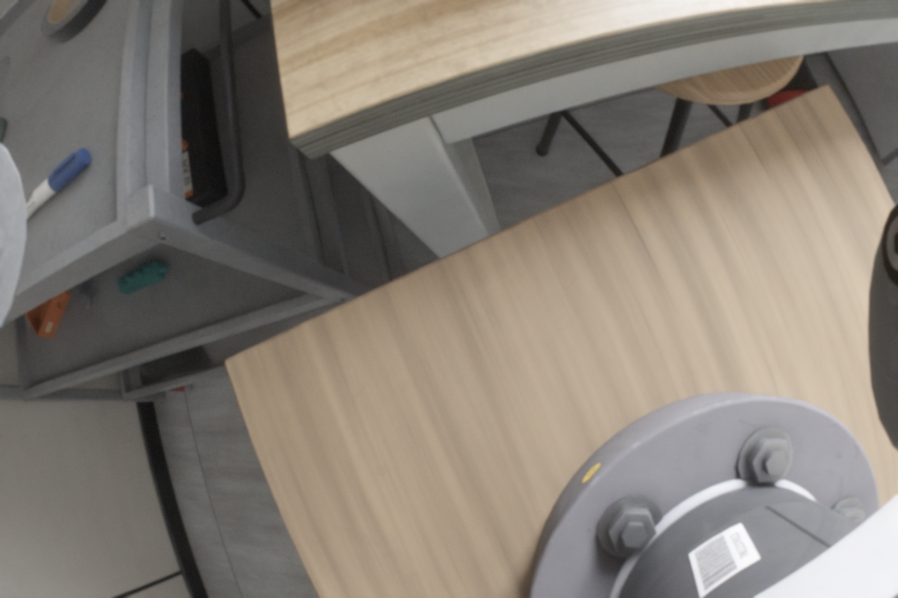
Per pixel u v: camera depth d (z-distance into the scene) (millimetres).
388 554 237
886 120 812
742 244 224
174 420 1219
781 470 153
